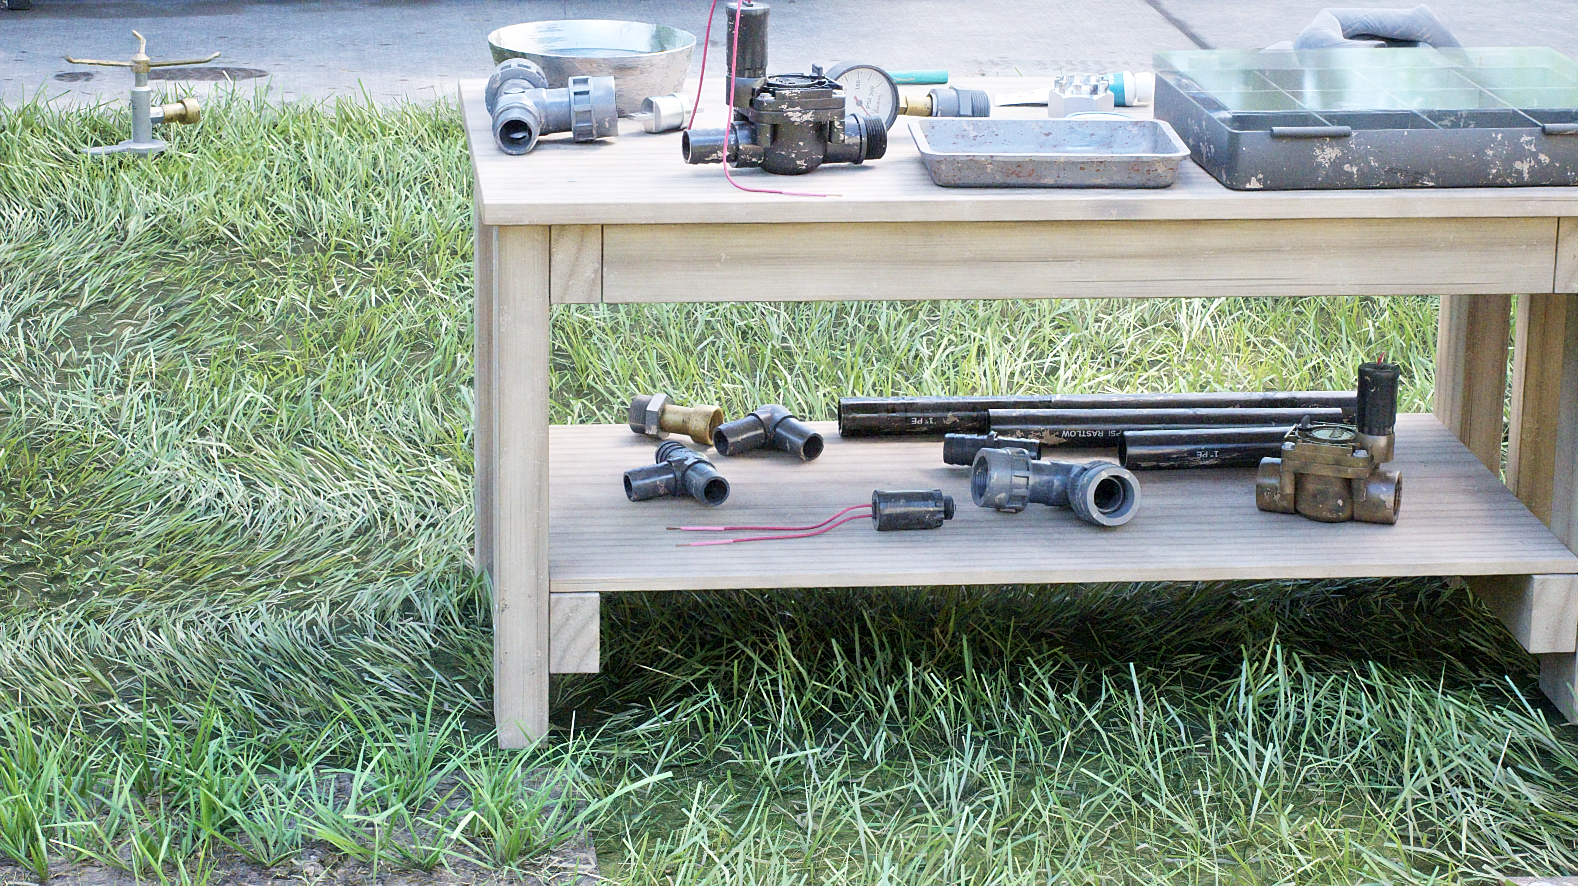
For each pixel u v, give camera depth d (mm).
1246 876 2890
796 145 3062
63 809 2913
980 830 2967
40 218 4831
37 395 4002
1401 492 3267
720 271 3026
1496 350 3485
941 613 3357
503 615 3079
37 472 3807
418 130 5287
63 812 2895
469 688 3244
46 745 2969
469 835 2935
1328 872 2900
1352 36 3441
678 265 3021
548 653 3093
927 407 3469
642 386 4082
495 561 3124
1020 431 3432
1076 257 3054
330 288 4521
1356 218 3052
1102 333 4286
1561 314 3561
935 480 3351
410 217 4780
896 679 3269
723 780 3057
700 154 3058
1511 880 2876
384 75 5738
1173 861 2912
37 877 2845
